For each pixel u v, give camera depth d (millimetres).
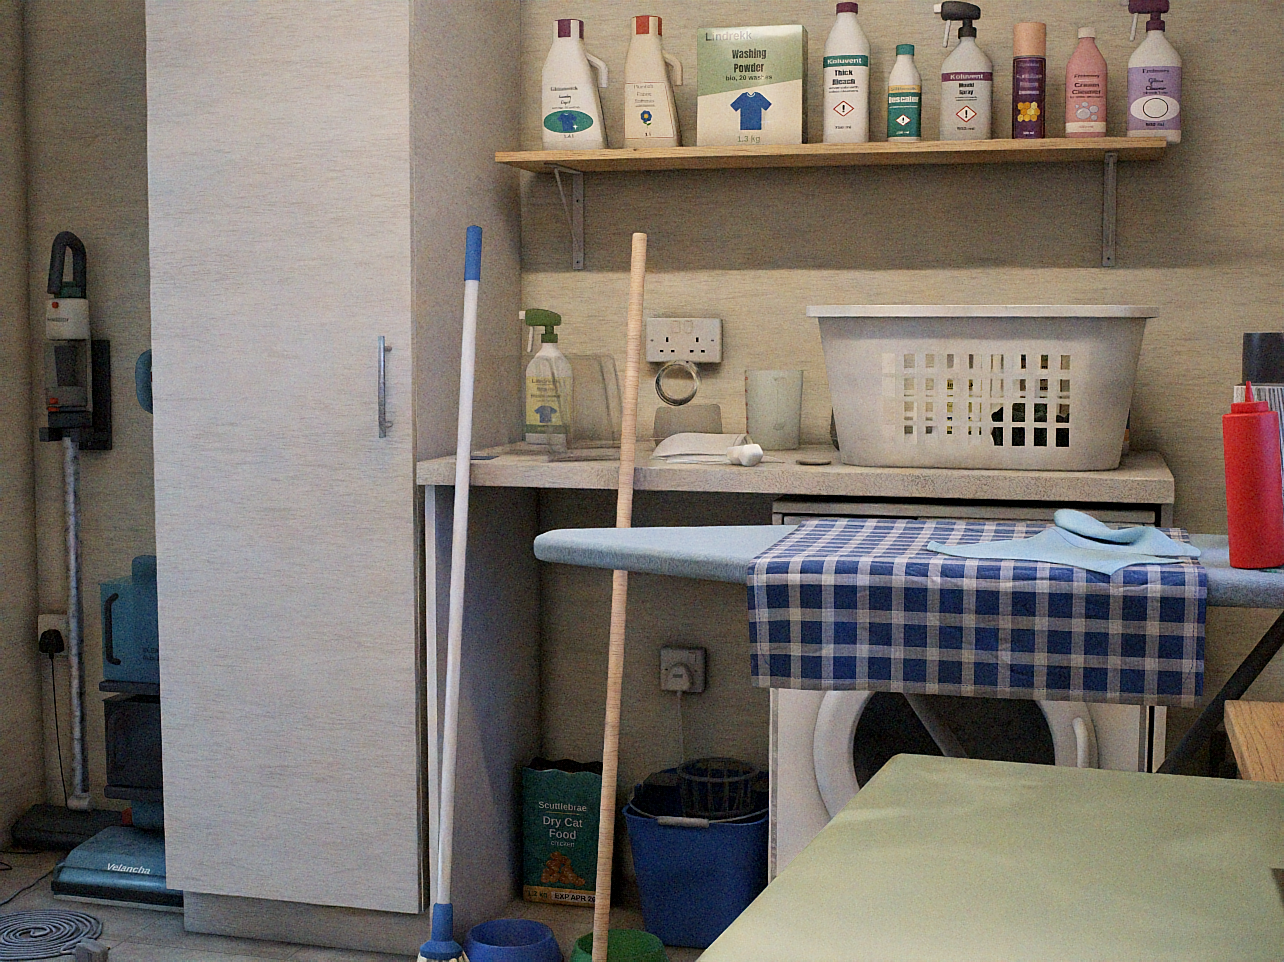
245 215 2977
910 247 3259
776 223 3321
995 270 3222
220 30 2959
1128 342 2667
